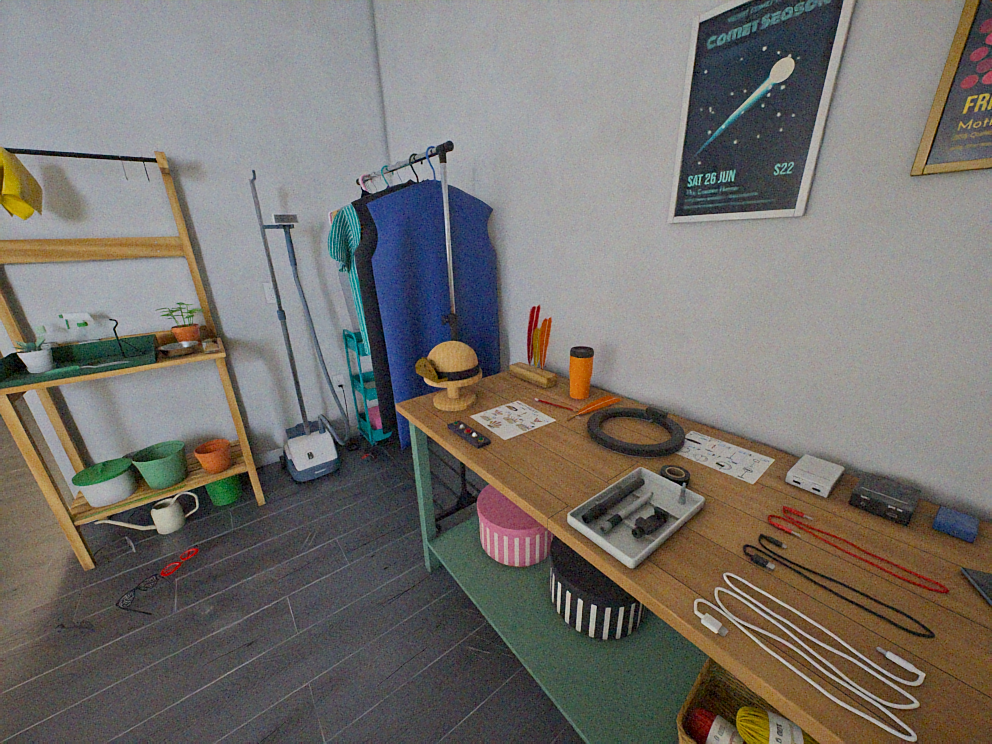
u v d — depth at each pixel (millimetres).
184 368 1996
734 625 544
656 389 1235
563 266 1427
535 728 1053
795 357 915
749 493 815
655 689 985
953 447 744
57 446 1781
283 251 2128
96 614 1429
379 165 2316
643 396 1280
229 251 1981
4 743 1061
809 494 805
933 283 716
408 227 1345
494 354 1731
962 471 742
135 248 1728
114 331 1626
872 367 811
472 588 1288
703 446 998
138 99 1651
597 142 1199
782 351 934
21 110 1474
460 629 1327
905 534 693
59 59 1497
